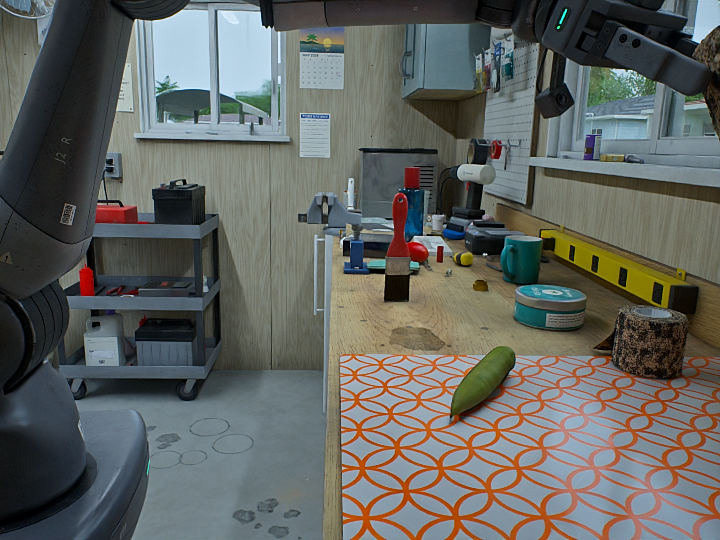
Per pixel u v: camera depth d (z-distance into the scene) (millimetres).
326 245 2339
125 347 2850
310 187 2875
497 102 2059
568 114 1593
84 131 489
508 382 715
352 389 684
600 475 516
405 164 2573
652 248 1084
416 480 502
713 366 785
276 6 495
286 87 2771
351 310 1019
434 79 2218
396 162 2570
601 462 538
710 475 520
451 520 449
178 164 2826
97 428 702
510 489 492
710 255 916
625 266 1065
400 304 1065
